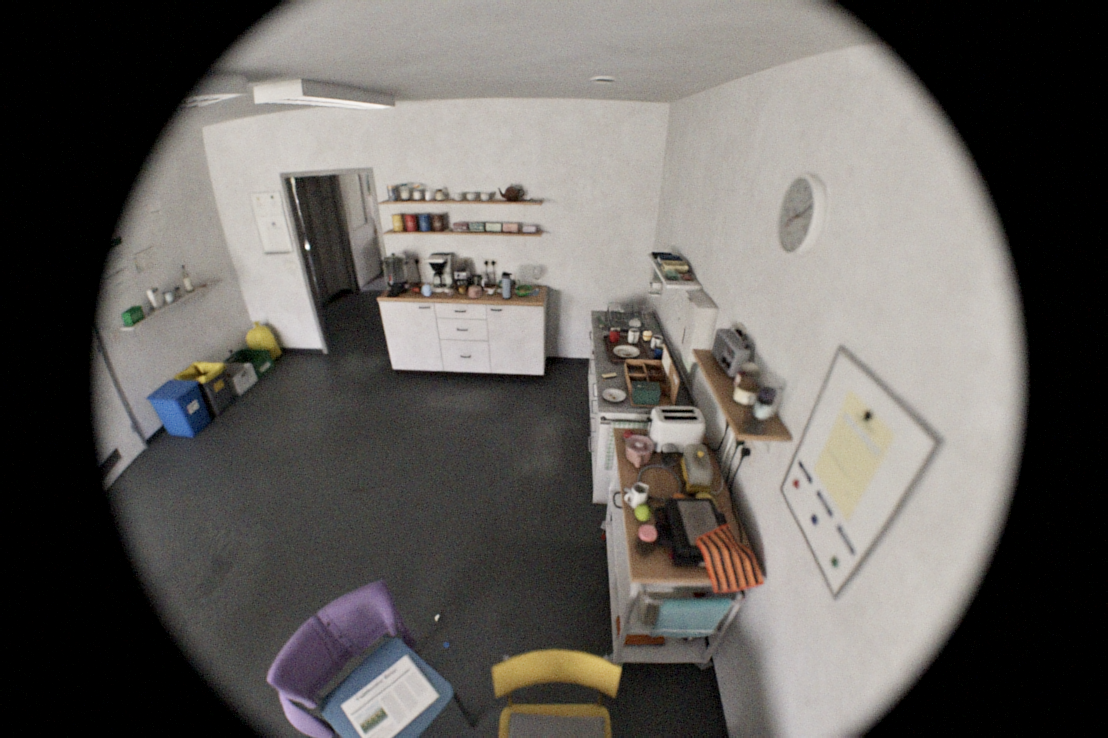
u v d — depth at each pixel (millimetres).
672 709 1766
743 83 1782
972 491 658
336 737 1579
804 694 1120
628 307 4307
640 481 1880
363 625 1467
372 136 3522
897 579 834
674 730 1684
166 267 3295
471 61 1706
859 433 1009
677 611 1450
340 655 1413
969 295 685
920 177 797
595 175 3655
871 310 994
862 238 1024
